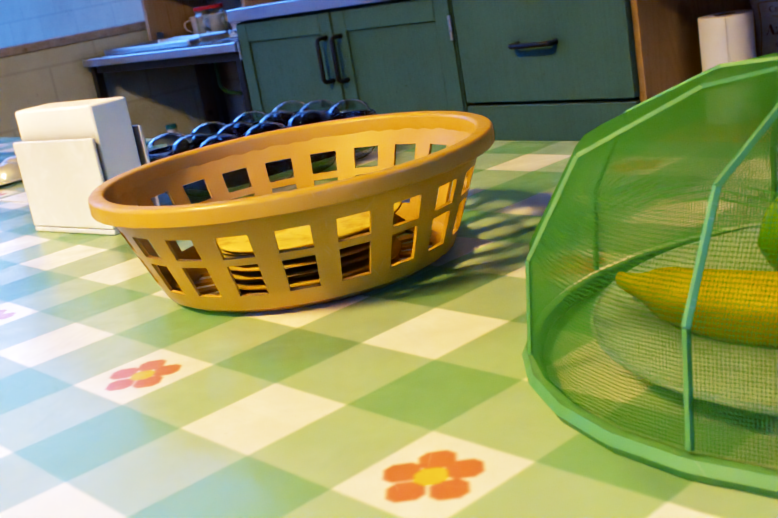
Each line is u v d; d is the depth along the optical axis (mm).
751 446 375
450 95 2637
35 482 496
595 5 2242
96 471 495
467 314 616
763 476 371
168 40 4167
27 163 1071
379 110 2863
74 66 4084
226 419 528
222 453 490
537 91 2431
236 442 499
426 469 439
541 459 430
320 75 3007
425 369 546
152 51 3696
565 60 2344
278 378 570
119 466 496
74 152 1010
